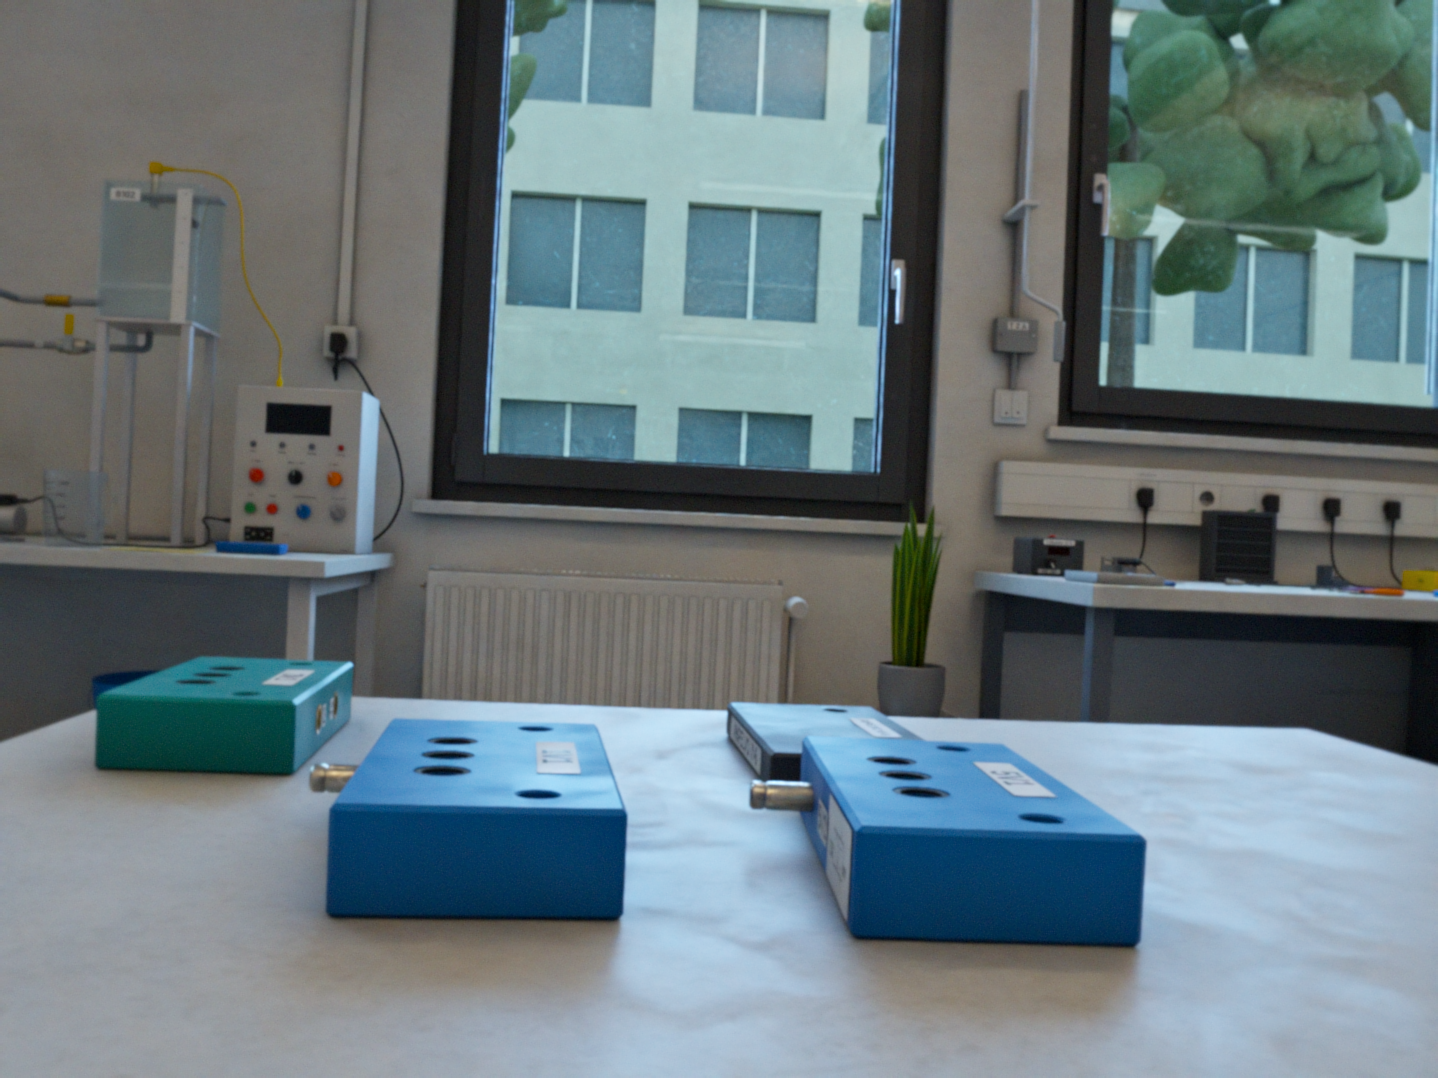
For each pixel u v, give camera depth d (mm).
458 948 279
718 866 360
